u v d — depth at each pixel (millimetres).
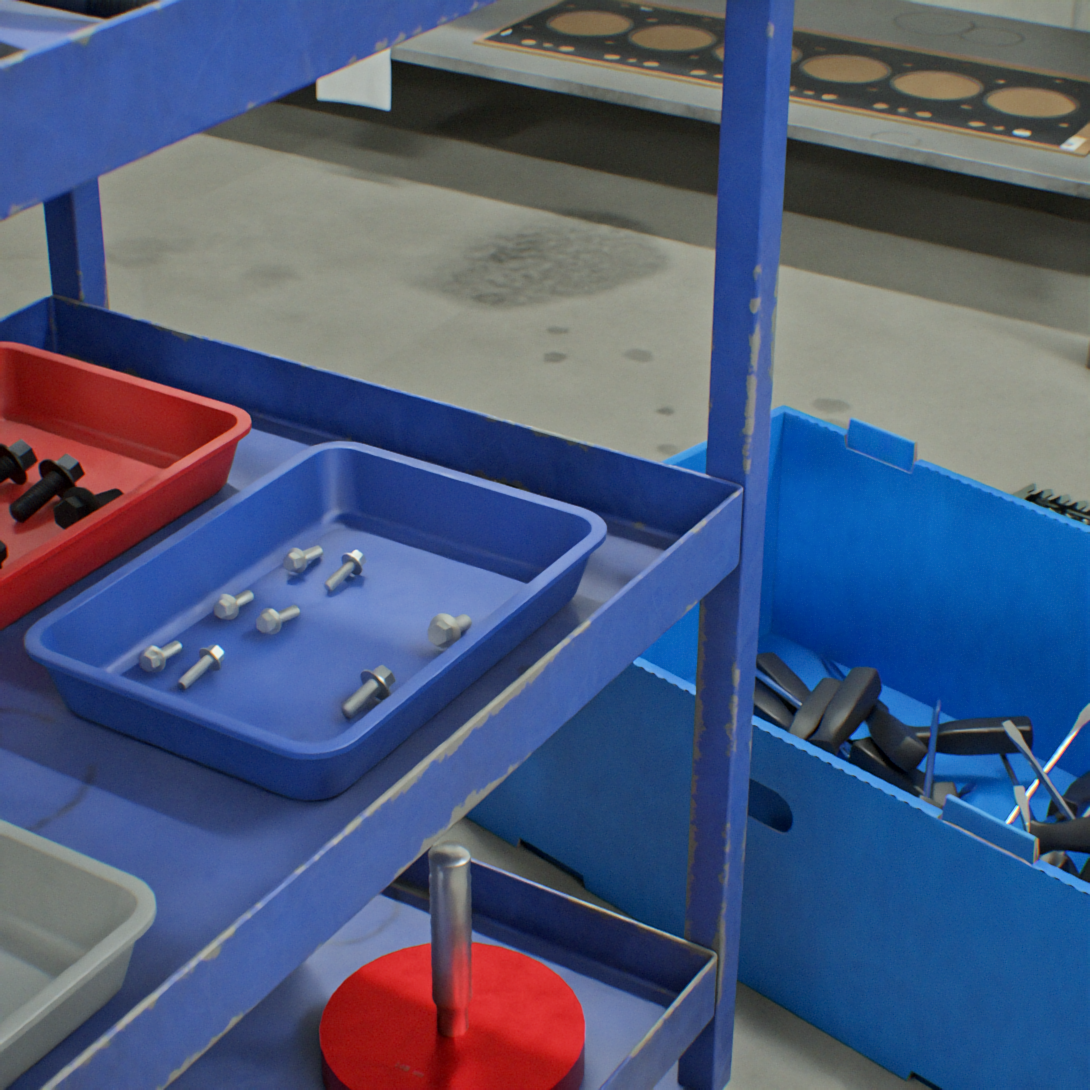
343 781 998
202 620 1133
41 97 660
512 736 1024
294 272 2830
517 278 2817
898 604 1971
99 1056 810
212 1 714
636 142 3253
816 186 3103
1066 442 2436
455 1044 1275
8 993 888
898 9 3137
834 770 1521
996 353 2633
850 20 3089
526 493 1170
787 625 2075
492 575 1173
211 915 935
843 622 2024
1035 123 2708
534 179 3119
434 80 3493
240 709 1064
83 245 1370
